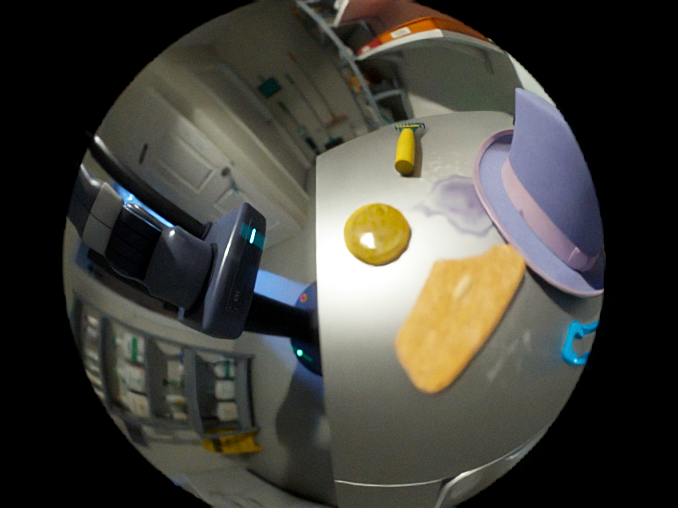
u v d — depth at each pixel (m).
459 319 0.086
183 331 1.026
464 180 0.136
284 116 1.668
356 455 0.075
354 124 1.840
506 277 0.076
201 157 0.783
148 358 0.585
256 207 1.305
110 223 0.076
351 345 0.128
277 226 1.541
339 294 0.154
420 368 0.084
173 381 0.704
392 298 0.130
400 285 0.131
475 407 0.057
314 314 0.902
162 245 0.177
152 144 0.470
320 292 0.165
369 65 0.758
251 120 1.220
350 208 0.195
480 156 0.126
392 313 0.125
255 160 1.085
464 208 0.126
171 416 0.423
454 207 0.131
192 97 0.440
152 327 0.742
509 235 0.090
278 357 1.172
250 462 0.696
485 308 0.078
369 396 0.102
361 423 0.092
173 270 0.186
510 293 0.071
